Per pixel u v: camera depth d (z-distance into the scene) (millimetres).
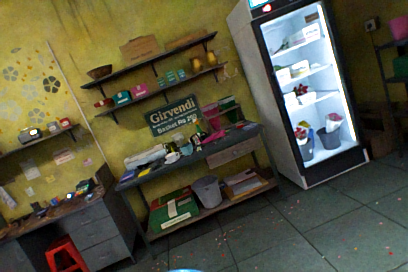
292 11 2102
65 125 2538
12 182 2716
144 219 2969
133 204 2921
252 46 2271
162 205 2657
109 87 2662
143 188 2901
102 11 2526
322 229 1916
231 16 2464
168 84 2729
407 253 1475
